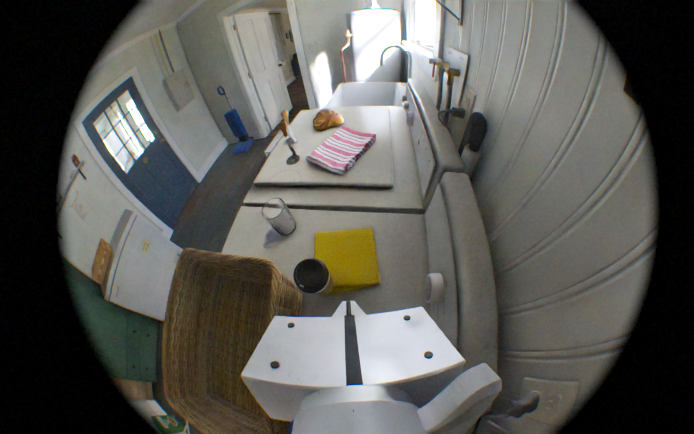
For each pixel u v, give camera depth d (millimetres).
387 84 1289
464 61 343
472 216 288
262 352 88
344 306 200
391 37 1035
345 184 557
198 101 1787
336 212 522
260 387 62
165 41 687
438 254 333
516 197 241
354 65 1316
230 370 257
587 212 89
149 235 967
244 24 1263
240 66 1598
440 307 277
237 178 2066
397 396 60
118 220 769
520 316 179
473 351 164
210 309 331
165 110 1249
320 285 288
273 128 2668
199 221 1711
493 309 193
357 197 547
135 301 633
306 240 477
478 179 386
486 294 209
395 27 973
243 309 361
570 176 117
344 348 101
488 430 85
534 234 189
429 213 424
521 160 221
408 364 81
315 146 679
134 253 755
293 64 4225
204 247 1499
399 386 68
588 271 76
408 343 101
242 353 293
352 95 1404
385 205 523
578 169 101
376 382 70
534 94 153
